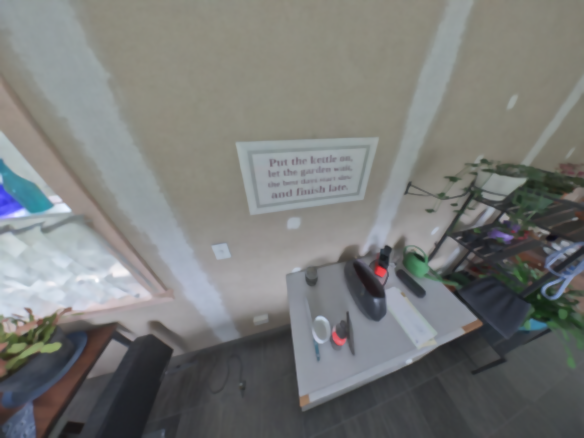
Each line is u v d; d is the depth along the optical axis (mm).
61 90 335
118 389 582
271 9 359
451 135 694
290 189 611
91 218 470
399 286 823
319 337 622
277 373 1011
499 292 800
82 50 315
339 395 870
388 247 815
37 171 380
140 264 600
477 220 1200
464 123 678
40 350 495
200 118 431
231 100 428
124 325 782
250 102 442
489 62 563
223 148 484
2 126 325
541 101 733
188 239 618
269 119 477
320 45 417
